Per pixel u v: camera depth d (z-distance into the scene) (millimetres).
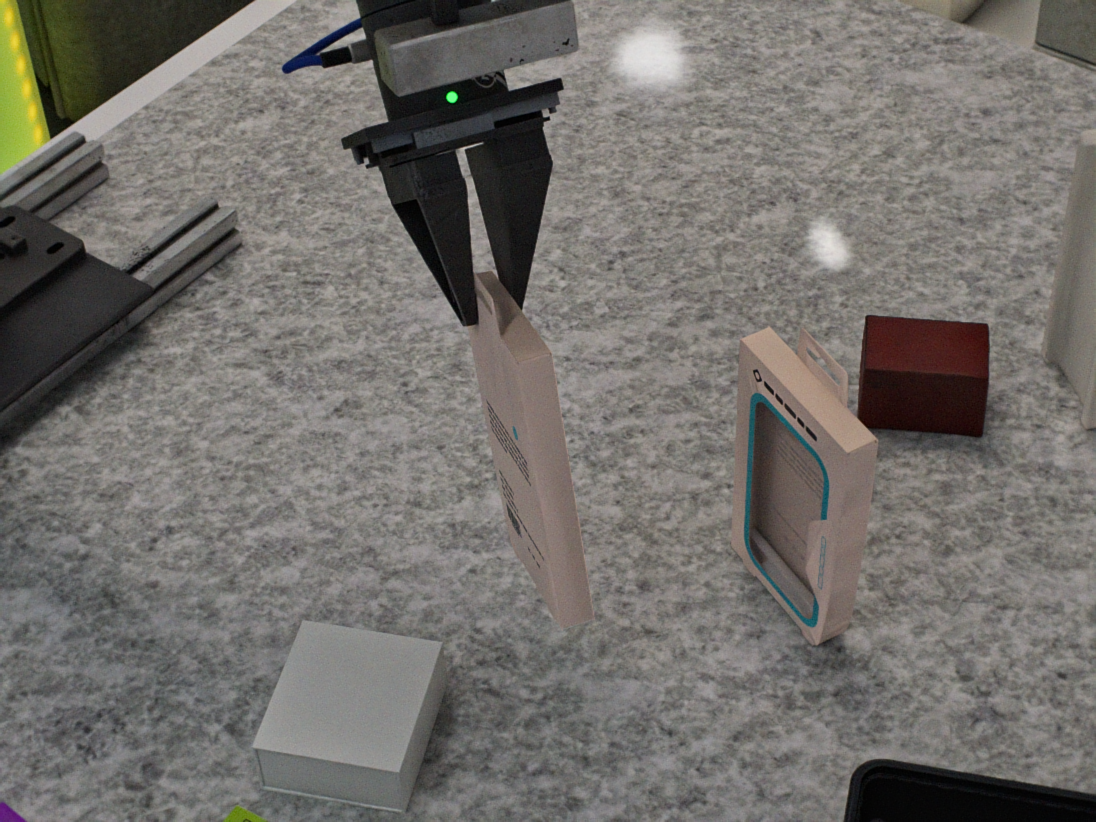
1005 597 1199
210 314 1397
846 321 1371
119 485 1286
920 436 1293
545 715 1150
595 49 1601
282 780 1112
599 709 1152
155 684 1174
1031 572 1212
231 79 1589
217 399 1338
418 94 1020
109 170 1513
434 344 1369
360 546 1244
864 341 1300
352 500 1271
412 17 1014
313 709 1111
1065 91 1543
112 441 1314
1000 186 1466
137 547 1249
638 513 1255
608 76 1575
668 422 1310
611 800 1108
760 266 1413
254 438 1312
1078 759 1117
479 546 1241
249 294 1410
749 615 1196
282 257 1437
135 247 1450
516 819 1102
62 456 1306
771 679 1162
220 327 1387
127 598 1221
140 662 1186
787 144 1508
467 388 1338
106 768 1134
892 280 1399
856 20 1617
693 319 1377
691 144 1512
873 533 1237
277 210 1474
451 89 1018
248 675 1177
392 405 1329
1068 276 1284
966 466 1274
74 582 1231
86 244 1454
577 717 1148
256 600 1216
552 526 1071
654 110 1543
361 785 1098
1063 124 1514
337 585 1222
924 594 1203
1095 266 1249
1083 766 1114
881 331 1288
